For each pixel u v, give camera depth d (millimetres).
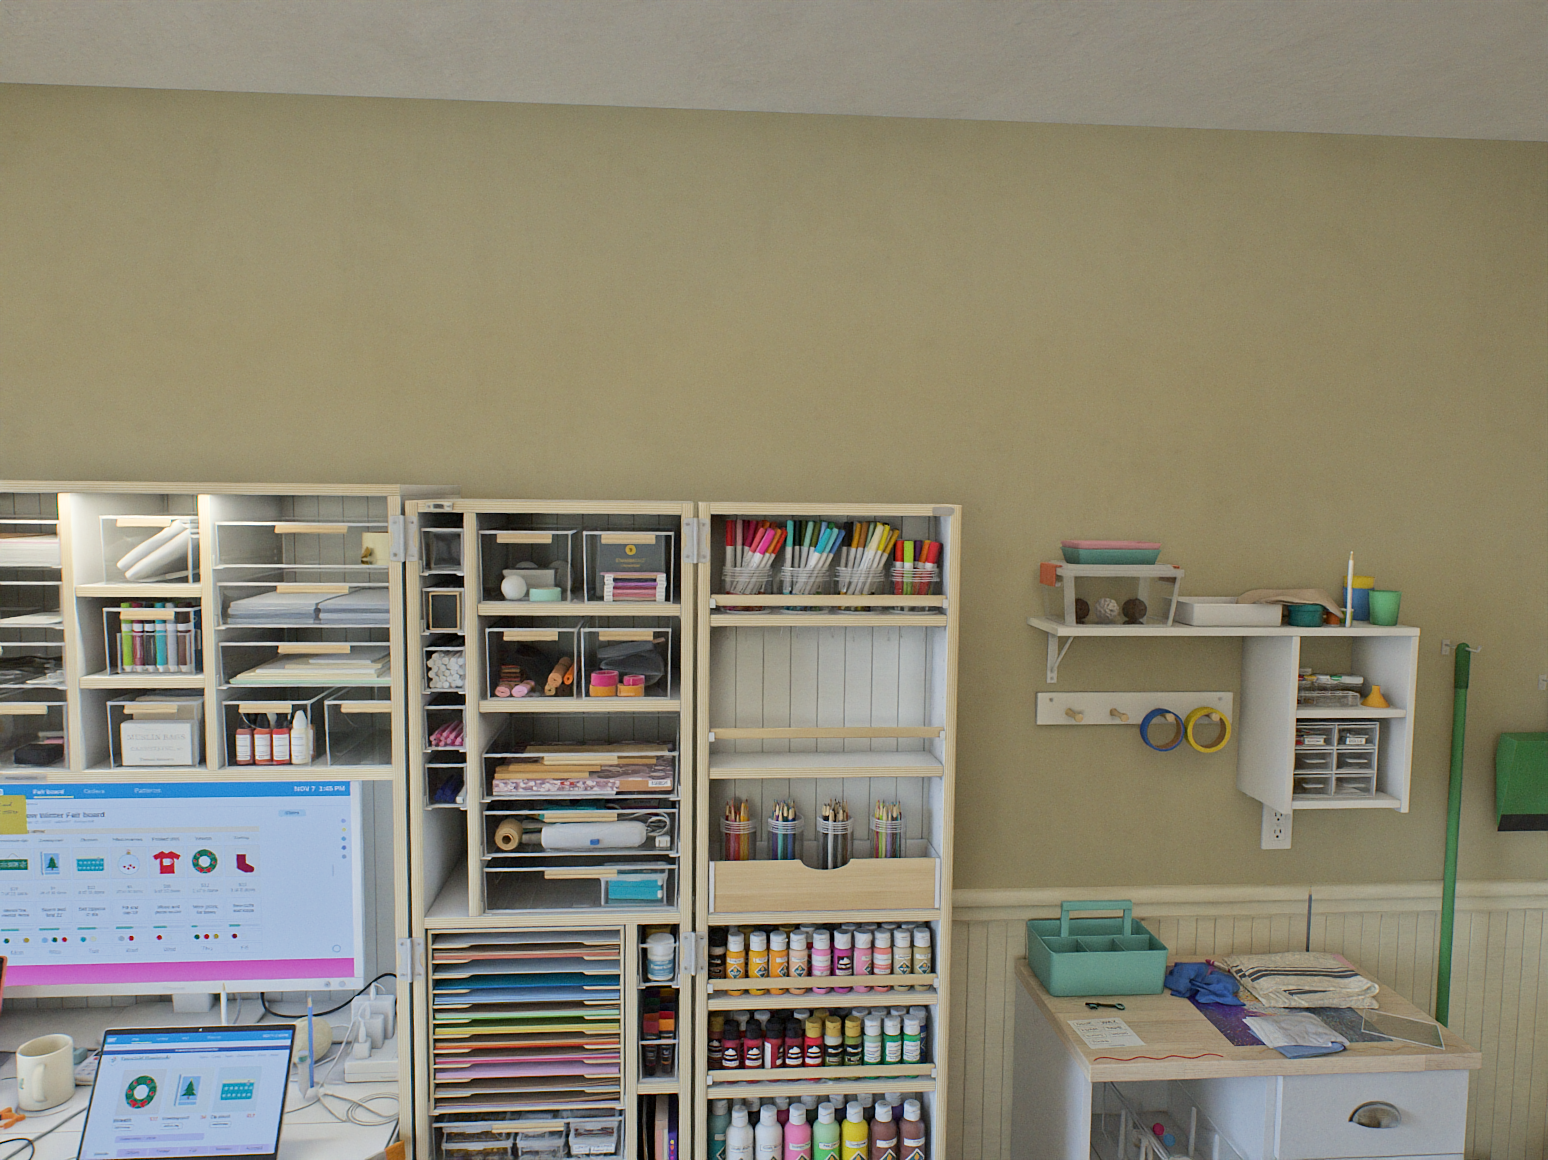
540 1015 1834
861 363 2301
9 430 2178
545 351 2248
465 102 2194
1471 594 2453
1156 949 2301
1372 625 2275
